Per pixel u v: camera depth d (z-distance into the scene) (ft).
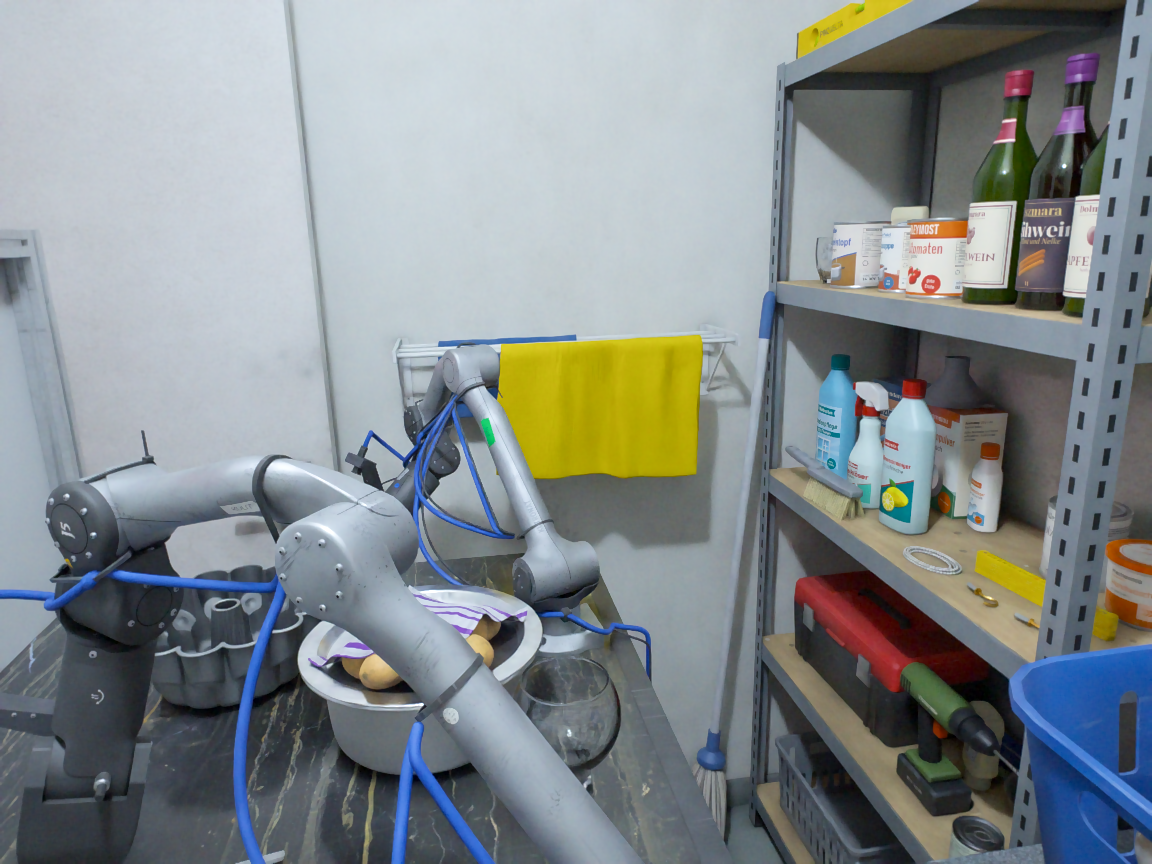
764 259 5.633
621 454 5.110
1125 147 2.579
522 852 2.400
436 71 4.982
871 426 4.899
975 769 4.397
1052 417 4.459
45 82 4.153
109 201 4.334
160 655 2.945
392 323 5.324
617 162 5.300
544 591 3.431
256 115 4.319
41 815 1.965
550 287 5.436
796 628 5.921
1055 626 3.026
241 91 4.281
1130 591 3.415
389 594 1.597
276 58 4.262
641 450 5.132
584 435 5.087
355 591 1.557
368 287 5.241
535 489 3.683
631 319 5.585
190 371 4.614
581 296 5.486
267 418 4.739
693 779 2.715
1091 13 3.856
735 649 6.407
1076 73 3.042
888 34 3.887
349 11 4.820
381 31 4.875
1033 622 3.457
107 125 4.240
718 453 5.951
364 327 5.301
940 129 5.283
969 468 4.684
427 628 1.613
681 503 6.004
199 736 3.007
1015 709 1.995
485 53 5.002
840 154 5.533
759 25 5.229
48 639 3.782
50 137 4.220
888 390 5.423
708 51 5.218
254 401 4.704
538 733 1.648
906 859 5.725
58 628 3.889
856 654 5.067
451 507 5.715
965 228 3.748
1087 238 2.886
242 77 4.264
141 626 1.989
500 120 5.115
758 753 6.494
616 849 1.589
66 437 3.972
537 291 5.428
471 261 5.307
